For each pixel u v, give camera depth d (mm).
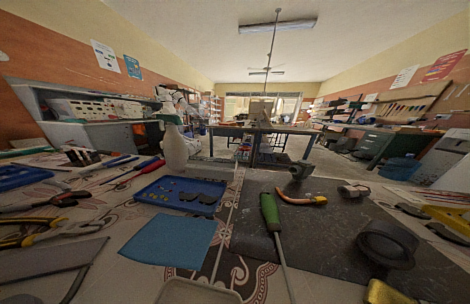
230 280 154
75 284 141
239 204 283
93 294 139
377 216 262
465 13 1615
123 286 146
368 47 2575
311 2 1604
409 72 2131
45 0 1285
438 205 305
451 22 1728
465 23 1601
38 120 1323
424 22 1867
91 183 345
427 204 281
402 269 151
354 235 218
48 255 167
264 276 159
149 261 170
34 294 137
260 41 2496
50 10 1323
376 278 160
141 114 2367
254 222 237
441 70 1748
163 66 2904
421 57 2000
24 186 322
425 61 1942
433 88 1779
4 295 136
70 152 581
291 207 279
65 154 554
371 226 200
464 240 209
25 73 1242
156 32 2326
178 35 2394
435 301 141
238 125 1577
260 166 1933
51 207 257
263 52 2932
